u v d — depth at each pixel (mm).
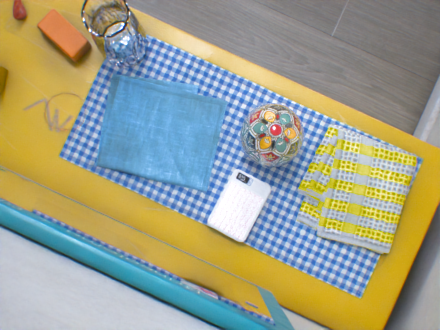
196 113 1233
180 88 1238
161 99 1235
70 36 1207
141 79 1239
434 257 1256
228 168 1232
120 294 652
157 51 1244
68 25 1208
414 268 1340
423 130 1697
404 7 1807
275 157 1134
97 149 1234
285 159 1149
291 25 1805
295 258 1223
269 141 1110
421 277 1277
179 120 1233
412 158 1213
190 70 1242
